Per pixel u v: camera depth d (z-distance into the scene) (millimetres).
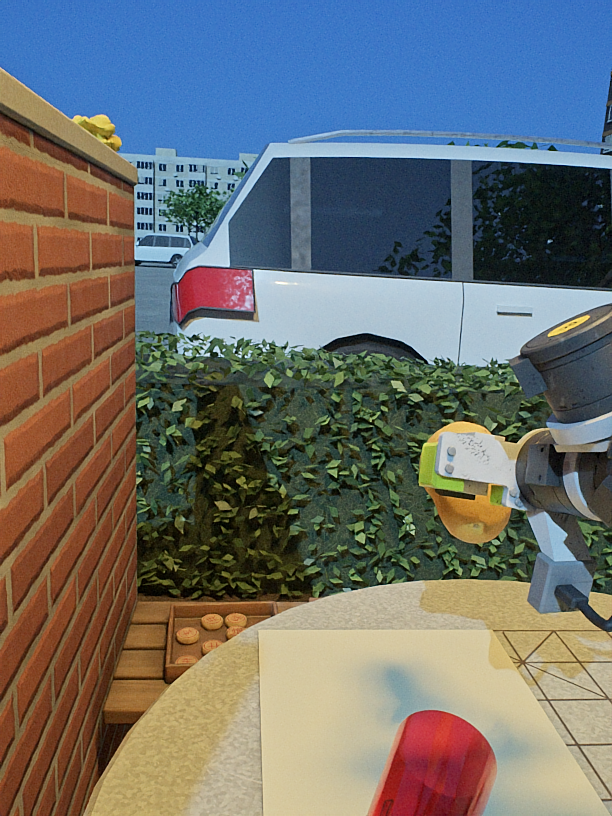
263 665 667
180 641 1201
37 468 722
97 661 1065
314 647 701
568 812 506
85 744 996
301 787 517
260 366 1989
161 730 574
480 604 812
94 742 1060
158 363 1951
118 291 1149
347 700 621
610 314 345
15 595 663
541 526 441
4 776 646
